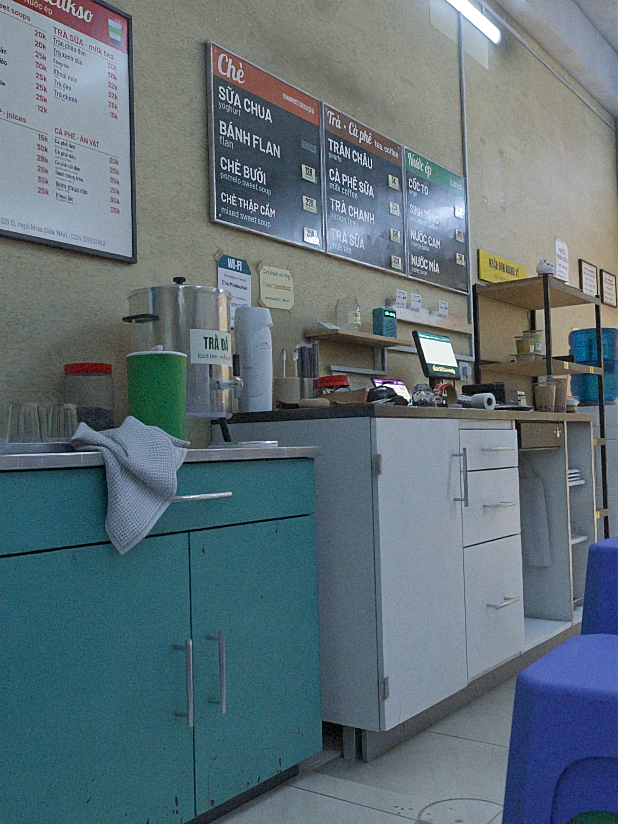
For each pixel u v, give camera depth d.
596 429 4.387
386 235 3.234
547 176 4.728
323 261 2.917
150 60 2.294
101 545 1.522
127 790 1.545
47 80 1.999
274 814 1.834
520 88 4.459
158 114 2.309
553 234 4.765
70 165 2.043
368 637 2.095
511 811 0.840
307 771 2.071
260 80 2.649
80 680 1.472
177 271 2.342
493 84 4.173
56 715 1.429
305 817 1.815
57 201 2.007
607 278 5.500
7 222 1.894
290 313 2.752
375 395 2.455
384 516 2.102
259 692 1.856
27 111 1.950
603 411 4.193
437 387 2.665
